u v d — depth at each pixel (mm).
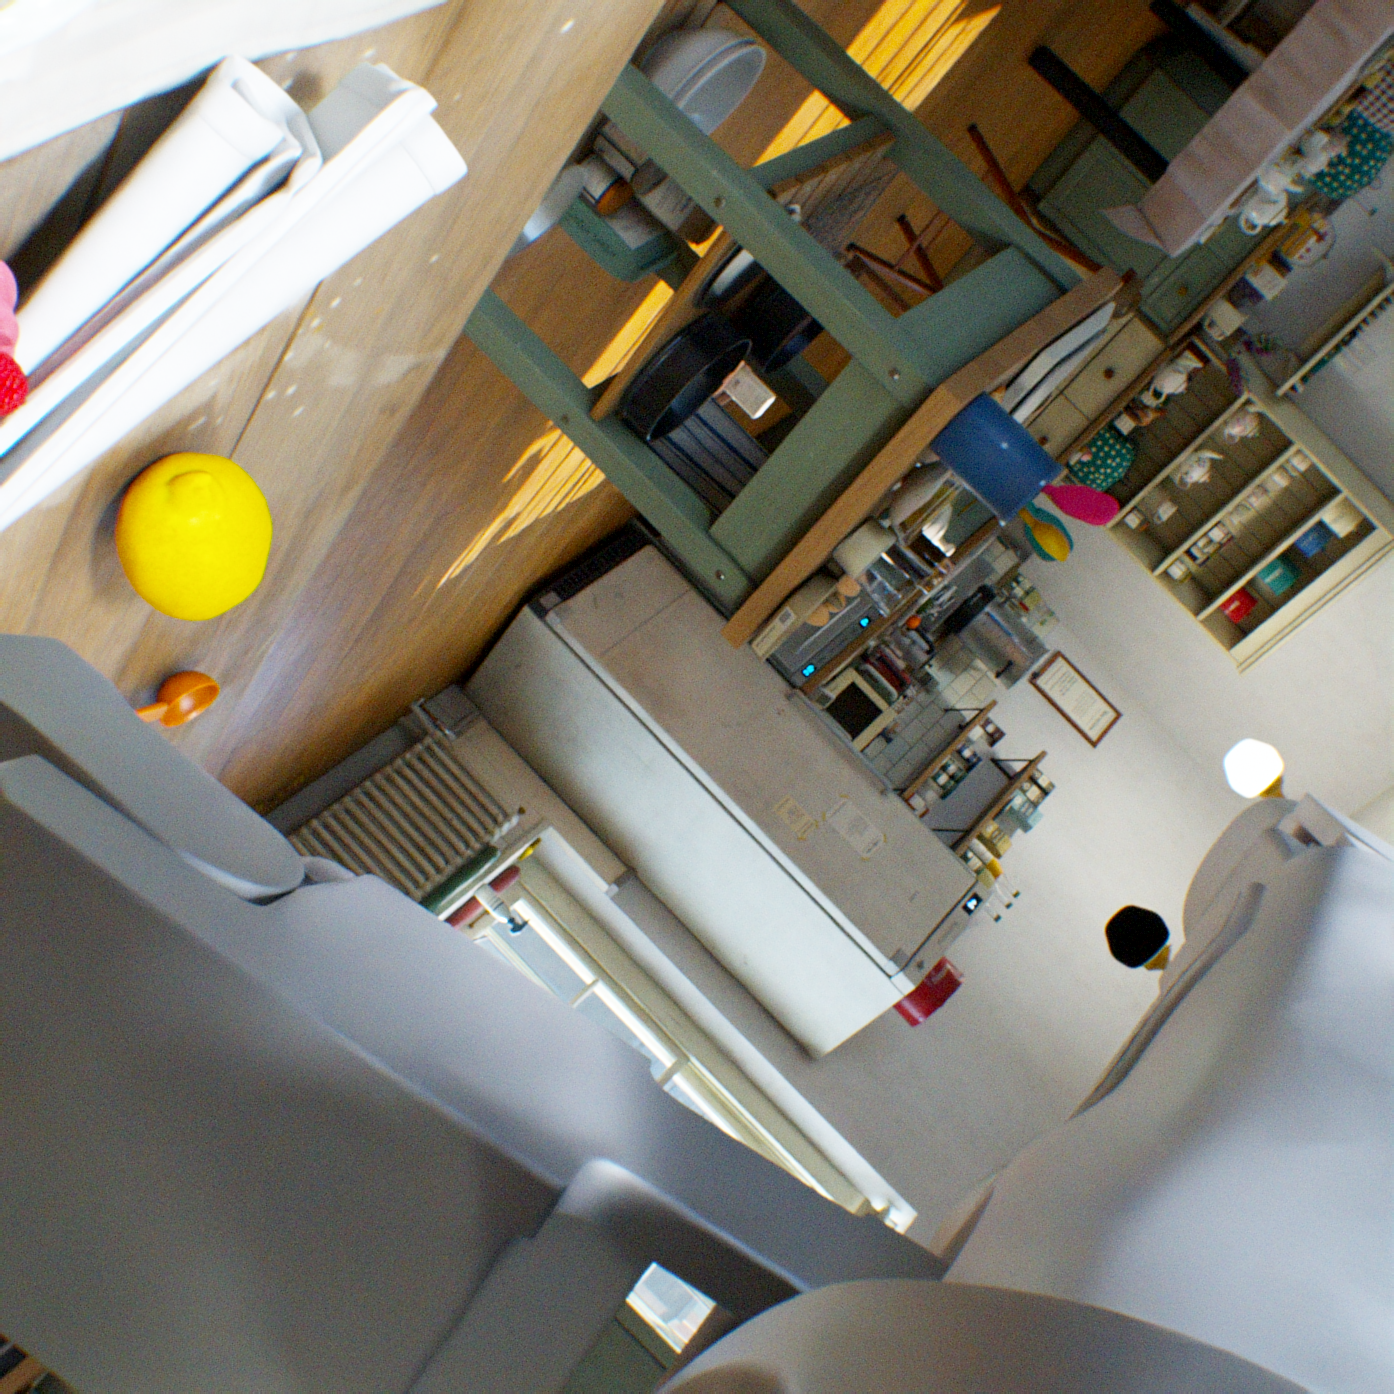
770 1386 60
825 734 6764
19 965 92
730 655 6749
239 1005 90
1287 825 204
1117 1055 129
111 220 573
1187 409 8030
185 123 569
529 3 787
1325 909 116
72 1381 94
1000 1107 7062
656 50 2897
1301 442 7590
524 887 6764
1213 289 7223
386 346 998
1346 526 7650
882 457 2619
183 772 107
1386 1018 101
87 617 974
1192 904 215
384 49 722
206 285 572
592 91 924
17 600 882
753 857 6449
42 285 580
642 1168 95
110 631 1019
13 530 816
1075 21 5742
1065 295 2812
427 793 6348
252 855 102
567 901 6796
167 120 641
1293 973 106
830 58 2931
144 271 586
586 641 6446
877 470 2634
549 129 923
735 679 6695
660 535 6954
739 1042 6690
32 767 96
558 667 6546
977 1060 7137
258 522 872
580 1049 105
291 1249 91
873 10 4098
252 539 867
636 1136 98
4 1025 92
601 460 2943
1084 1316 67
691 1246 93
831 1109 6675
